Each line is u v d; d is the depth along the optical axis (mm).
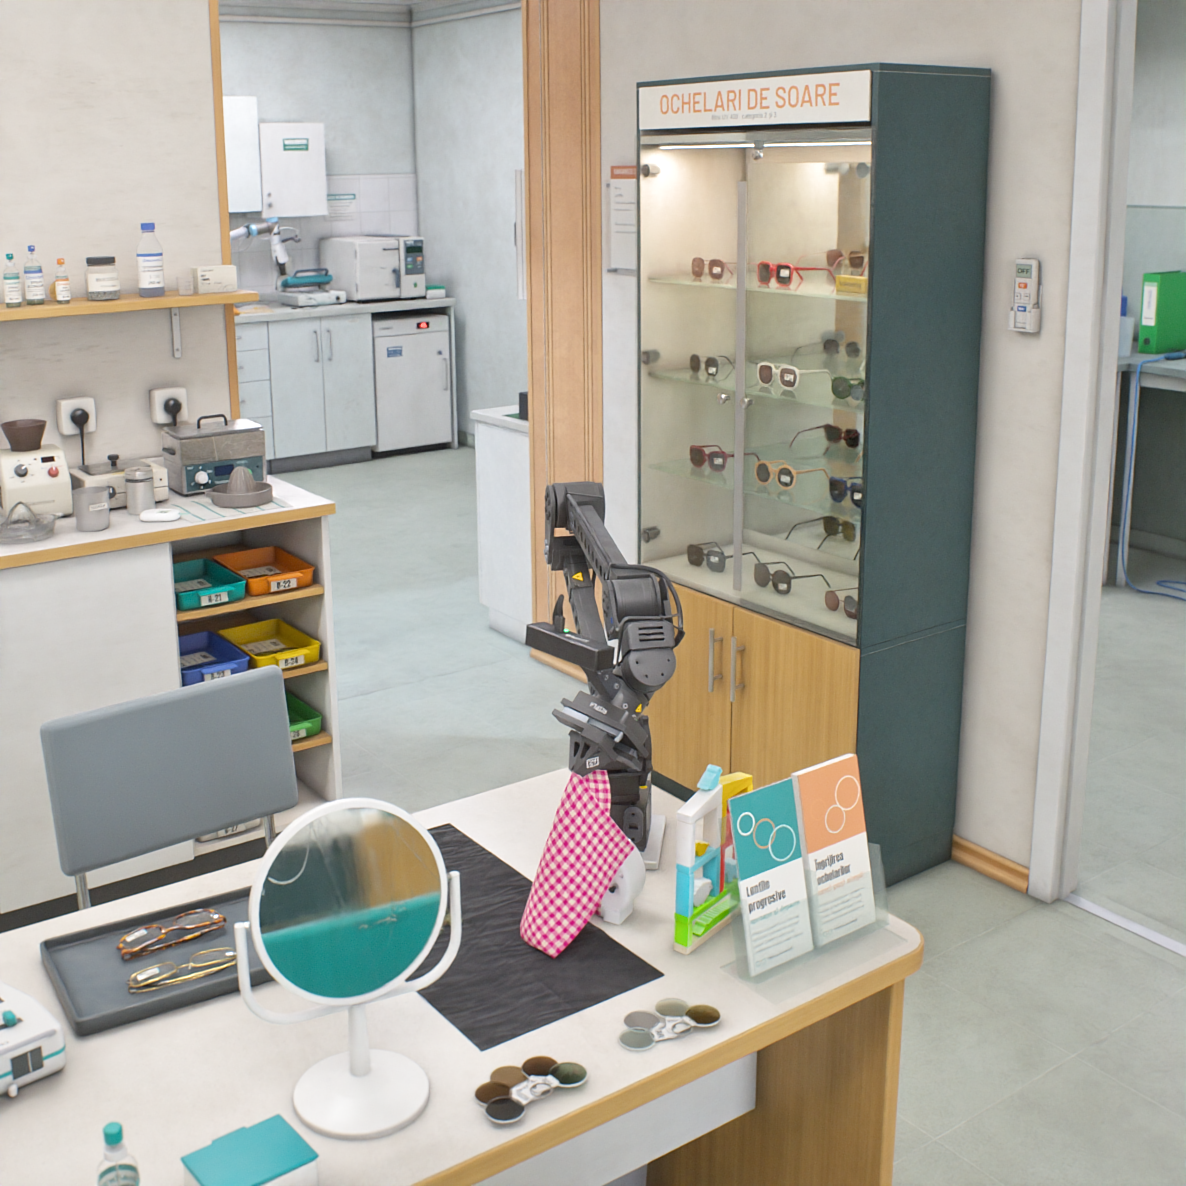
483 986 1635
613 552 1899
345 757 4122
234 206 7780
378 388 8206
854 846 1727
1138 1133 2434
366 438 8185
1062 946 3042
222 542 3777
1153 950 3012
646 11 4002
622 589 1750
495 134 7964
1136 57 5842
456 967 1676
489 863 1930
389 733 4294
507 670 4817
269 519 3252
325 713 3498
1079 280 2945
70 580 3023
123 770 2226
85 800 2188
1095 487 3029
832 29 3435
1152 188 5868
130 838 2234
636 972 1659
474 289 8365
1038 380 3079
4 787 3012
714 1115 1942
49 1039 1458
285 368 7824
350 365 8048
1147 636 5019
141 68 3455
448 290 8614
